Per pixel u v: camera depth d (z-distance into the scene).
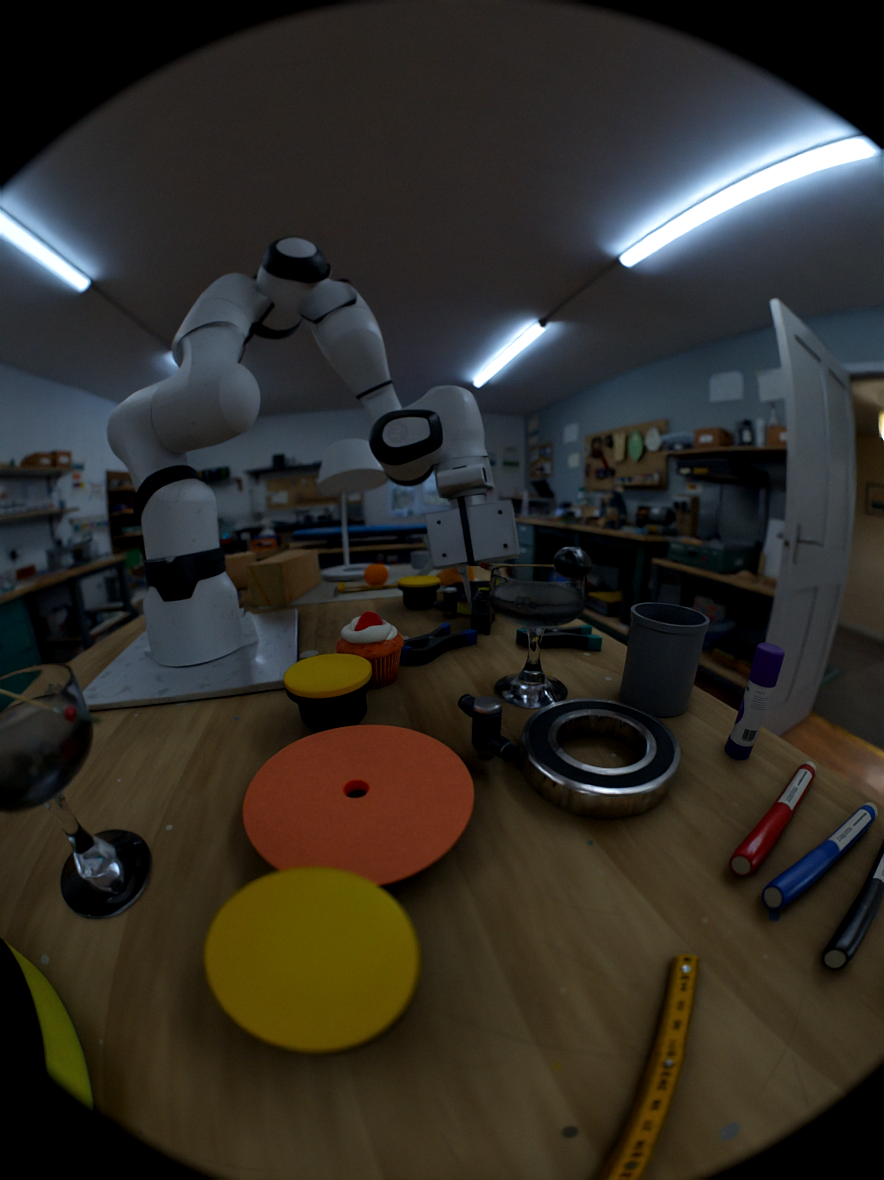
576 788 0.204
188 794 0.202
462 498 0.528
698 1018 0.065
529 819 0.208
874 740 1.097
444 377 3.239
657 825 0.189
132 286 0.843
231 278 0.344
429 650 0.441
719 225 0.675
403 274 1.426
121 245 0.539
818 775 0.188
